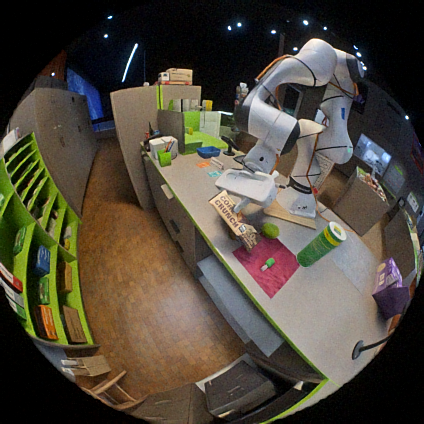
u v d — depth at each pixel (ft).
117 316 2.746
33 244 1.848
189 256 3.032
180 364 2.090
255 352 1.826
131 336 2.430
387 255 3.995
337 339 0.585
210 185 2.160
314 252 1.062
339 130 0.876
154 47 10.560
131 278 3.678
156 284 3.676
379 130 5.807
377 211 4.087
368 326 0.490
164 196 2.867
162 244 4.707
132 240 4.674
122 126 3.114
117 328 2.487
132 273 3.801
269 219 1.719
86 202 5.865
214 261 2.785
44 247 2.077
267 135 0.943
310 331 0.743
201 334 2.781
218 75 14.692
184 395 1.058
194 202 1.844
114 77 22.469
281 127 0.813
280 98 11.112
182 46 11.717
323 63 0.380
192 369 2.012
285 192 1.797
